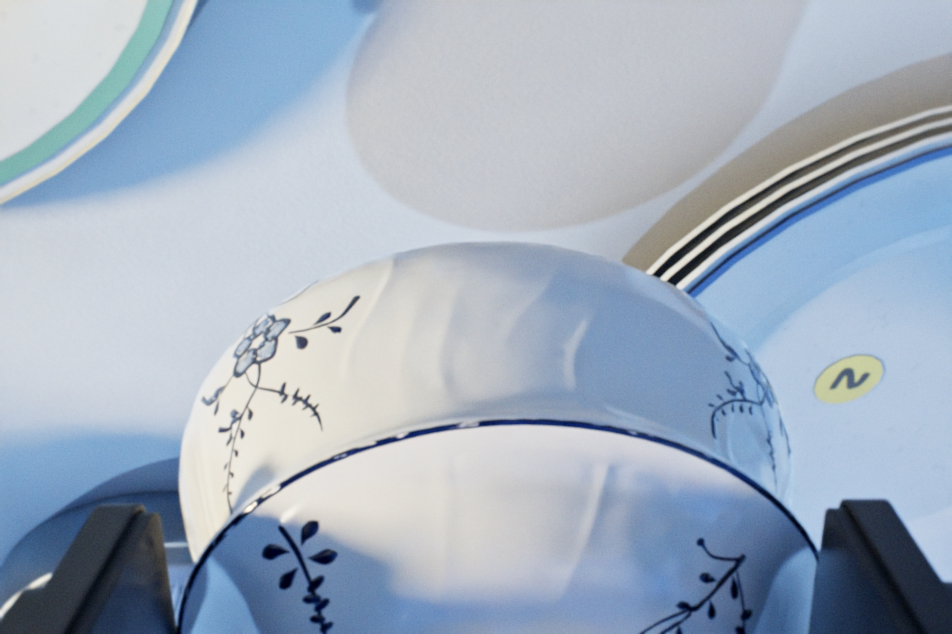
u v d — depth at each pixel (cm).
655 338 17.8
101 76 24.7
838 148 30.9
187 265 30.2
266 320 19.2
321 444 16.3
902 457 40.2
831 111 32.4
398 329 17.4
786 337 34.9
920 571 13.9
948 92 33.1
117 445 33.3
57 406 31.9
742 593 15.4
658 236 33.6
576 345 17.1
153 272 30.0
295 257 30.9
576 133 30.7
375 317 17.7
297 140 28.8
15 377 31.0
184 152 28.2
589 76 29.7
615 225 33.0
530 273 18.2
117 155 27.8
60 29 24.1
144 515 15.6
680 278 31.6
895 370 37.2
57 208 28.2
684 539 15.1
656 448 15.3
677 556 14.9
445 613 14.2
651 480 15.2
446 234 31.7
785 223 30.2
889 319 35.6
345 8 27.0
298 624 14.9
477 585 14.3
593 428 15.1
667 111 31.0
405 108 29.0
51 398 31.7
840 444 38.8
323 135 28.8
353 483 15.1
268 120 28.2
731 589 15.2
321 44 27.4
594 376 16.7
